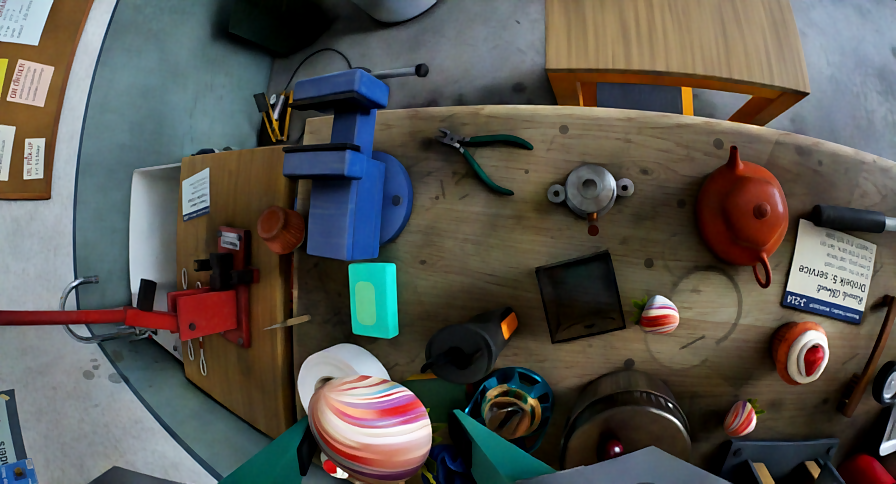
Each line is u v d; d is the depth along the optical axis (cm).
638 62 40.0
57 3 57.2
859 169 25.5
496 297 44.8
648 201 37.5
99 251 107.0
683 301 36.2
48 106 71.4
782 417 30.4
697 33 36.4
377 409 10.5
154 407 62.6
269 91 185.0
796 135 29.5
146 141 123.1
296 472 8.9
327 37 167.3
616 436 30.1
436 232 47.5
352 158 37.8
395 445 10.2
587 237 40.3
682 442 27.5
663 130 36.3
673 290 36.7
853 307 26.3
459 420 12.4
